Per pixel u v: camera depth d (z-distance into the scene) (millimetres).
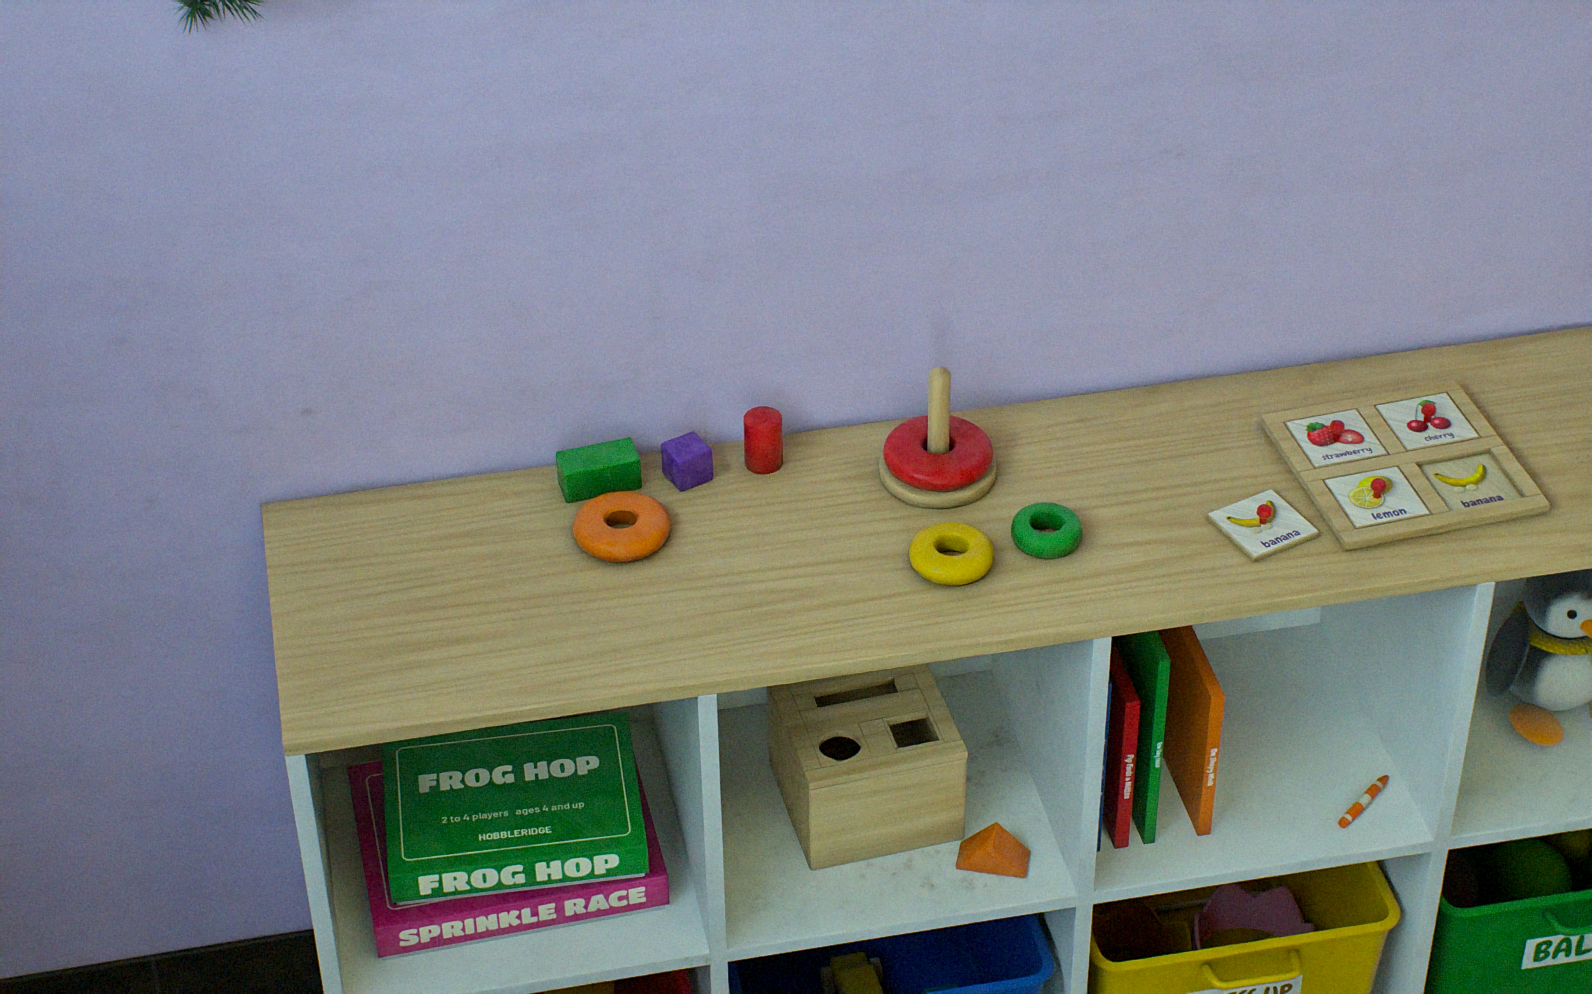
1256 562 2864
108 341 2820
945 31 2789
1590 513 2915
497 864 2935
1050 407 3065
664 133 2798
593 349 2938
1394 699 3140
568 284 2884
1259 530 2892
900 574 2858
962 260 2960
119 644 3053
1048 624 2797
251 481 2956
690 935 2991
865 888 3039
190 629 3059
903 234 2926
